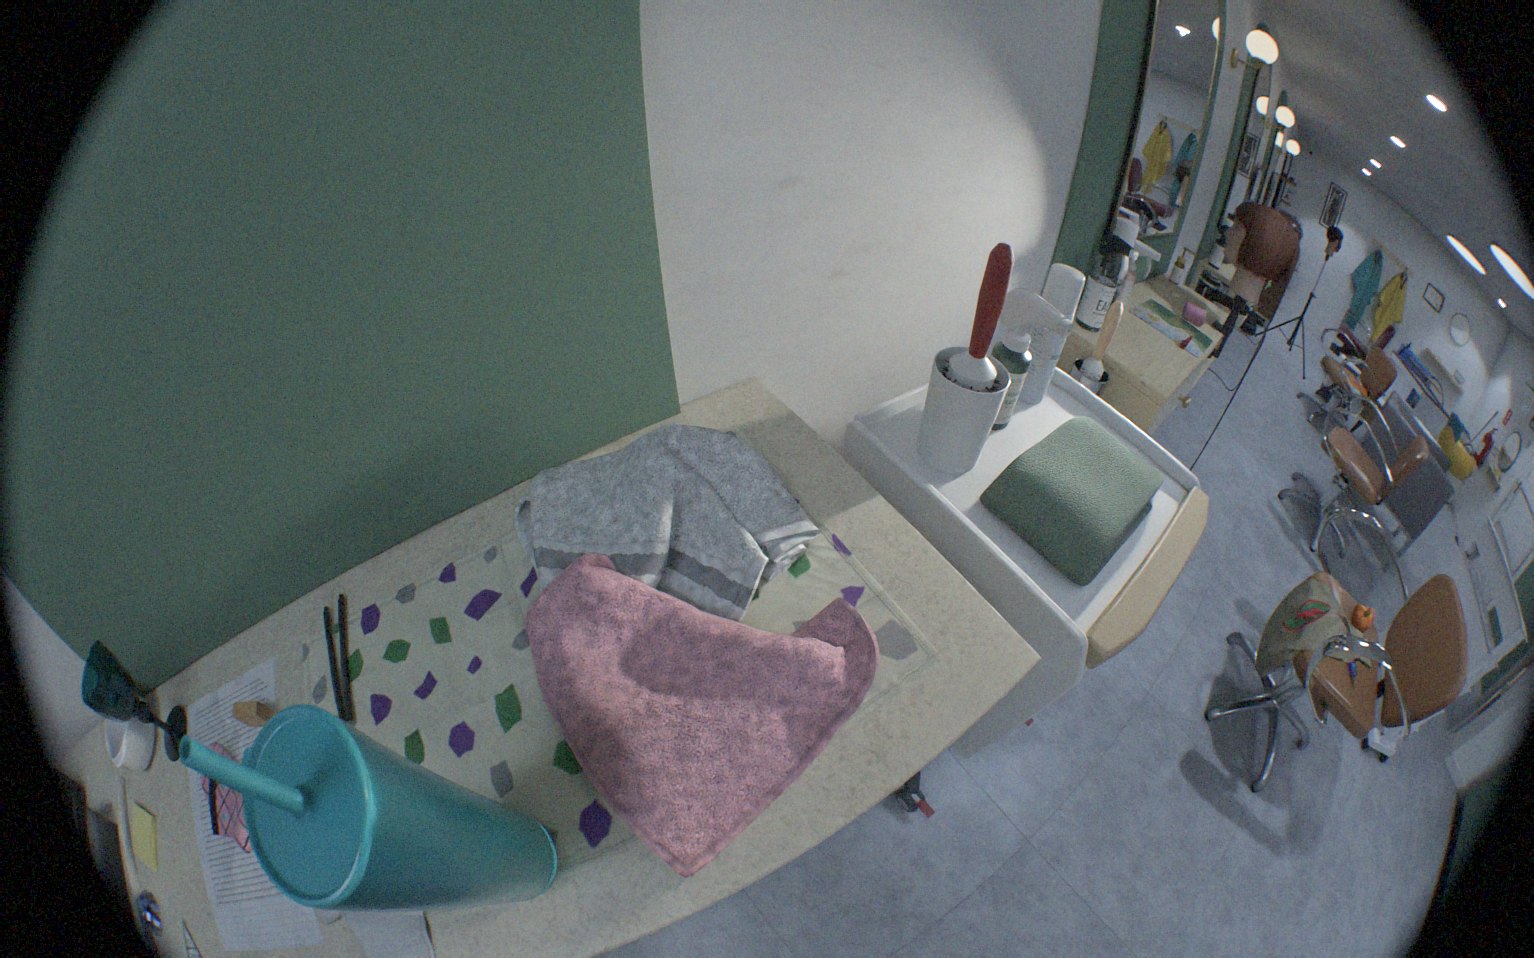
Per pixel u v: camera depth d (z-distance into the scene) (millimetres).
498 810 202
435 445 377
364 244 240
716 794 277
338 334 263
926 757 300
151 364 138
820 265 535
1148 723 1059
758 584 396
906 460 568
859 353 673
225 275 167
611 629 336
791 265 513
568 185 313
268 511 283
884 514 447
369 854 88
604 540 384
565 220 331
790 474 479
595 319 405
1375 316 2464
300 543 322
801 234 492
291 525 307
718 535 395
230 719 233
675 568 399
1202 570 1405
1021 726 1108
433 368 336
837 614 360
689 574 393
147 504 169
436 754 276
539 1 198
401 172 227
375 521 373
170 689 216
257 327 208
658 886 236
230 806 169
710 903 231
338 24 120
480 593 377
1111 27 444
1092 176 679
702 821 265
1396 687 383
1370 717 504
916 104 443
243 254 171
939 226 595
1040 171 628
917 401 637
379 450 341
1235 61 708
